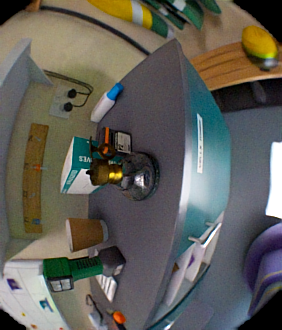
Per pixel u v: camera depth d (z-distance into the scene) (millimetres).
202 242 186
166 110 193
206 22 275
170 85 188
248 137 621
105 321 290
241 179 653
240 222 601
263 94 422
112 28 424
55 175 394
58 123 392
